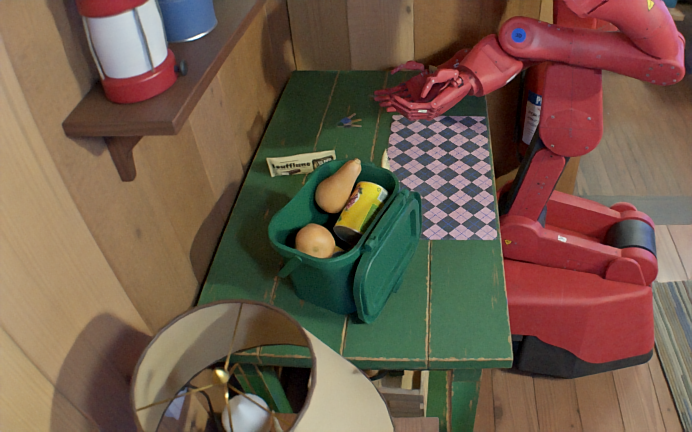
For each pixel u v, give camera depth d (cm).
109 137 67.4
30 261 51.2
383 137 138.2
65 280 58.1
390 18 163.8
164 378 60.4
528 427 157.2
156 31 59.5
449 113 148.3
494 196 123.6
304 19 162.0
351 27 165.0
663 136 280.7
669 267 210.3
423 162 131.0
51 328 54.2
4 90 46.1
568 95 121.9
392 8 161.7
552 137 130.2
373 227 89.7
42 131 53.7
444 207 119.4
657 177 253.8
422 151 134.3
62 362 55.6
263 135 142.1
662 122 291.0
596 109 122.9
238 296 97.4
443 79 102.5
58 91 56.4
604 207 167.2
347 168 96.1
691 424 157.6
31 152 51.7
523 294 149.9
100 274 66.5
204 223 104.1
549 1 162.6
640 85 320.9
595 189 244.3
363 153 132.8
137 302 76.5
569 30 107.2
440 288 102.7
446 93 104.2
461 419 118.1
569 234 170.3
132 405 46.1
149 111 59.9
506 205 156.7
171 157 89.4
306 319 95.0
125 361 71.4
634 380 171.1
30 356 49.4
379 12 162.3
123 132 58.9
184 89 63.9
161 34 61.0
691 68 335.7
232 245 107.0
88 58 62.6
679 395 165.7
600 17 92.7
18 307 48.2
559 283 153.6
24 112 50.0
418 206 102.1
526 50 106.8
